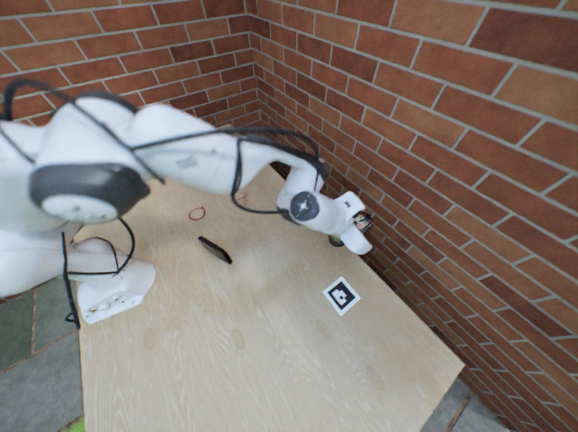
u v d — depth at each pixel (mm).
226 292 678
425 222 798
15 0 688
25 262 378
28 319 1265
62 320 1261
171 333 607
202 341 594
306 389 530
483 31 444
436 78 551
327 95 901
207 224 843
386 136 759
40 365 1126
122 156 266
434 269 874
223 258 699
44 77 828
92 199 244
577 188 440
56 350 1167
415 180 747
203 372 551
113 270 565
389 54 618
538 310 618
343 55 745
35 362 1134
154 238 804
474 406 1020
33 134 274
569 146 422
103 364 562
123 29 868
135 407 510
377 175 885
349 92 800
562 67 385
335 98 872
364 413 502
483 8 428
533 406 795
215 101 1281
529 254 569
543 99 421
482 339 842
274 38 1008
